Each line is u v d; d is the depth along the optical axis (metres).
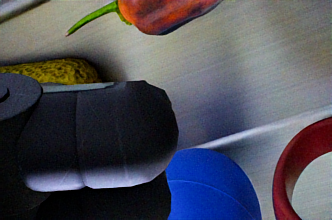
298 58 0.213
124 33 0.223
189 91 0.230
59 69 0.218
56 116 0.067
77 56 0.233
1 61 0.243
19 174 0.068
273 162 0.239
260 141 0.235
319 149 0.205
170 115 0.070
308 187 0.242
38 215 0.080
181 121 0.238
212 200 0.190
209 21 0.213
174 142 0.070
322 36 0.206
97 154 0.066
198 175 0.199
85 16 0.212
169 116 0.070
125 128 0.066
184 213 0.183
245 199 0.201
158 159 0.068
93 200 0.080
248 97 0.226
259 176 0.244
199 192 0.191
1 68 0.234
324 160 0.233
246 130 0.234
